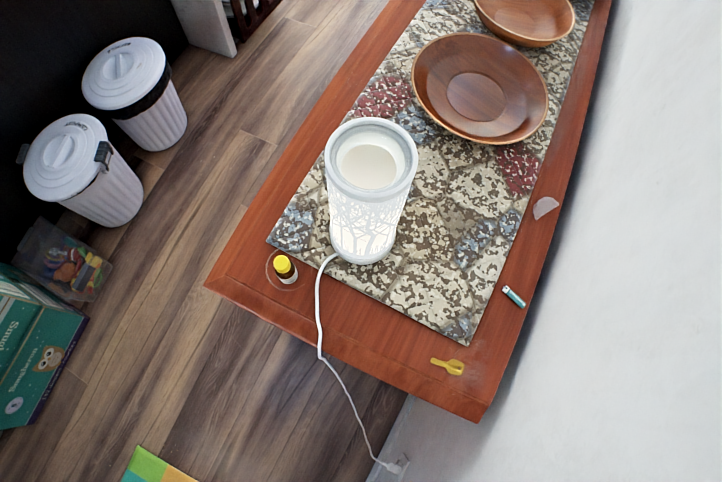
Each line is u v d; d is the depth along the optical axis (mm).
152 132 1433
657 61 511
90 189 1168
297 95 1669
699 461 206
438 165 653
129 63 1238
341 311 583
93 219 1351
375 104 681
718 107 332
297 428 1290
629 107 561
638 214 420
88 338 1341
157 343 1351
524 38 670
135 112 1258
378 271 596
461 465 594
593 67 745
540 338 554
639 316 340
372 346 570
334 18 1816
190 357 1343
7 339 1015
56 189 1091
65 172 1096
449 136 671
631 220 432
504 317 588
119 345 1341
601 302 426
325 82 1694
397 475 918
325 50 1750
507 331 582
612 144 581
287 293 588
